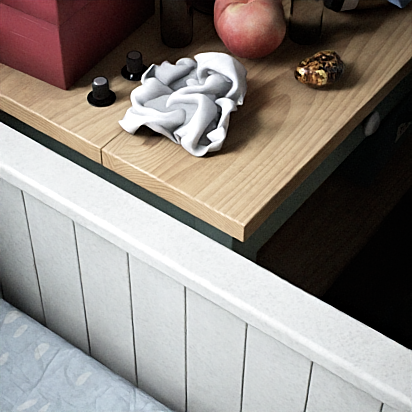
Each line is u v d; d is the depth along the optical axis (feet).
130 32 3.904
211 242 3.137
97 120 3.548
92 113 3.575
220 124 3.411
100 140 3.473
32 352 3.747
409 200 6.779
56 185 3.311
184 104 3.497
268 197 3.282
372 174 5.785
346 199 5.775
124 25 3.842
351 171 5.814
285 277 5.350
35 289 3.951
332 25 3.976
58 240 3.574
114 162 3.441
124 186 3.738
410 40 3.910
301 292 2.997
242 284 3.017
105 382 3.656
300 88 3.690
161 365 3.661
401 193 5.816
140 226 3.183
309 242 5.533
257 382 3.296
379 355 2.836
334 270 5.389
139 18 3.923
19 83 3.692
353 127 3.637
